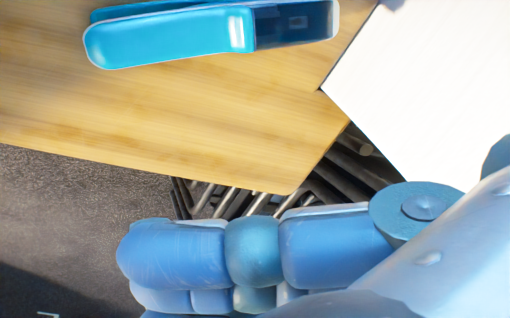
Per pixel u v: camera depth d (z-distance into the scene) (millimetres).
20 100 284
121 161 343
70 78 281
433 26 221
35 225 1463
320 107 338
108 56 200
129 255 57
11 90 277
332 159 497
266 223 58
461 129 185
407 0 251
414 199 56
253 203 570
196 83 304
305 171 388
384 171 471
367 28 289
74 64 273
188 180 956
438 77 208
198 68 295
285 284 66
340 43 298
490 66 176
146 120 319
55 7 240
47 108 294
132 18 193
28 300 1839
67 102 294
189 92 308
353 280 54
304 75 314
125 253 57
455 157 183
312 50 299
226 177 377
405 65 237
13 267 1629
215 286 57
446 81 202
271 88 318
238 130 341
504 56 169
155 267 56
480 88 179
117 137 325
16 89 277
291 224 56
